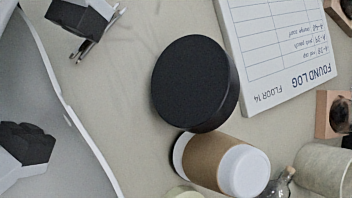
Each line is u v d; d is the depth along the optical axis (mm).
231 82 198
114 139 253
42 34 220
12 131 77
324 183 295
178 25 275
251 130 320
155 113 269
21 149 74
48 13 79
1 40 81
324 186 295
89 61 240
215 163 199
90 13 78
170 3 270
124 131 256
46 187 110
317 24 349
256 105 304
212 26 291
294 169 320
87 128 242
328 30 361
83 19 76
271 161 337
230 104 202
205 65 215
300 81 335
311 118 368
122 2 249
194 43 232
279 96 319
